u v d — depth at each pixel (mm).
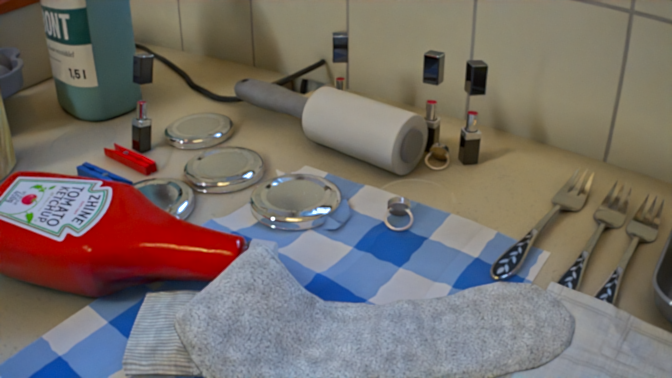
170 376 287
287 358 285
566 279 349
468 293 330
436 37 554
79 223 326
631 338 303
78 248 311
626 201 424
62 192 347
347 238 397
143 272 327
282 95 541
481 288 331
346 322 312
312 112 496
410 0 553
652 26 420
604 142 493
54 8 528
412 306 325
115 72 566
